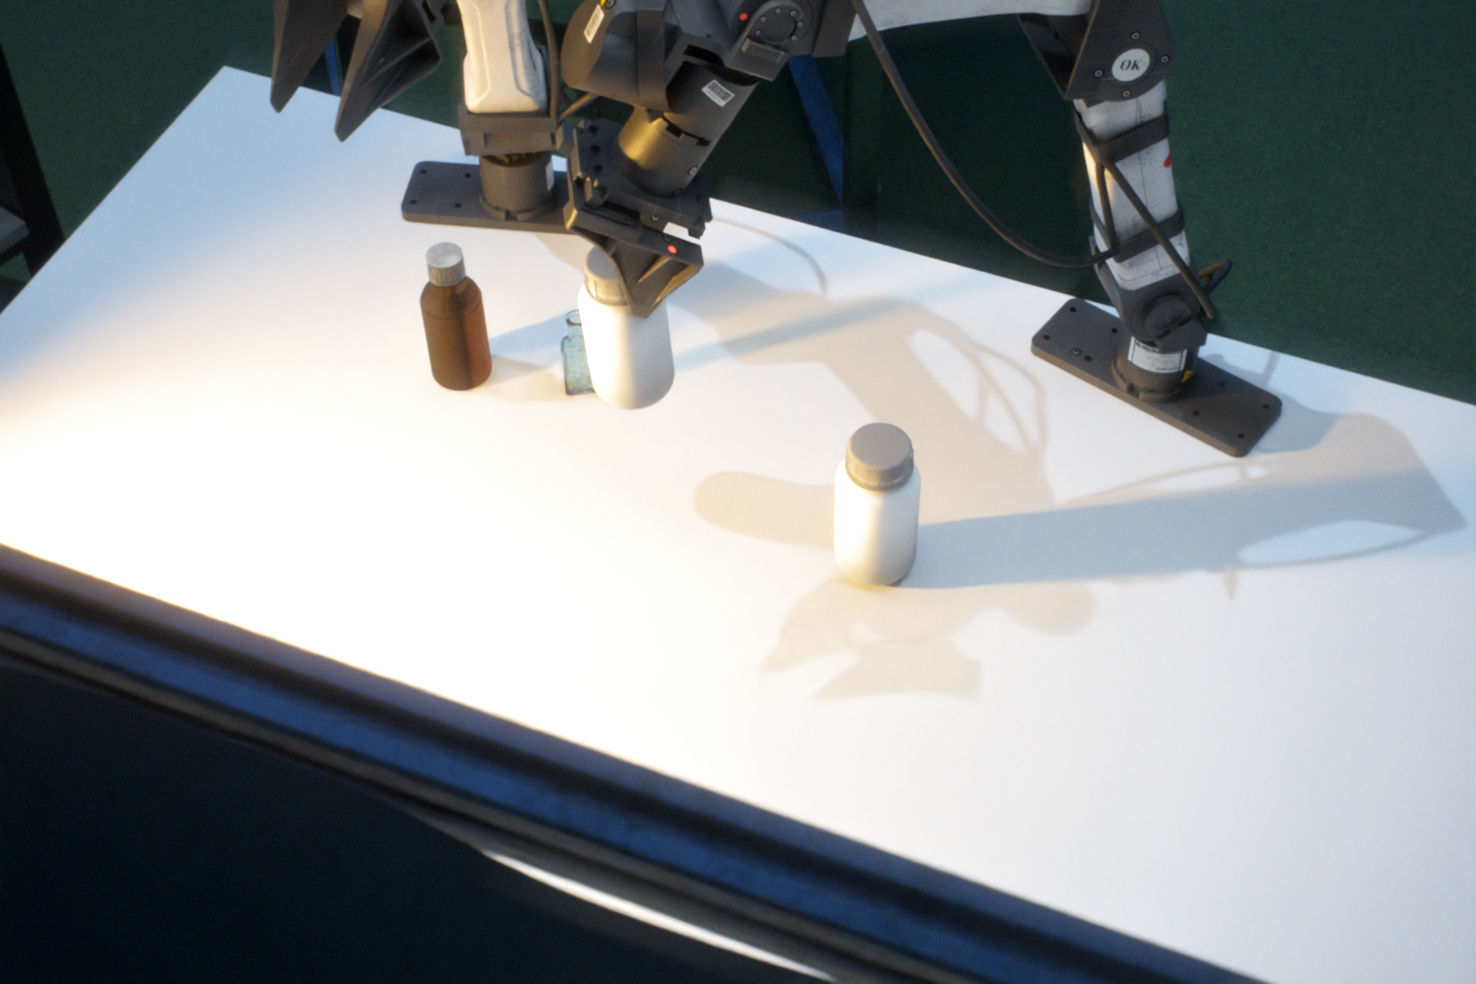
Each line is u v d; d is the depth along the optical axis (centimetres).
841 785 154.7
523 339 183.7
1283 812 152.9
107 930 52.9
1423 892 148.7
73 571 46.5
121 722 44.8
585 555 168.5
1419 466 173.6
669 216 148.6
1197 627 163.4
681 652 162.4
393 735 44.3
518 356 182.4
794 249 190.5
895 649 162.4
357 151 199.5
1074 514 170.7
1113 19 143.9
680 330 184.2
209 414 178.5
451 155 199.0
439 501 172.2
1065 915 40.9
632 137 146.6
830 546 168.9
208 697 44.4
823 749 156.7
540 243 191.3
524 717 158.8
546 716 158.8
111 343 183.9
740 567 167.6
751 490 172.6
